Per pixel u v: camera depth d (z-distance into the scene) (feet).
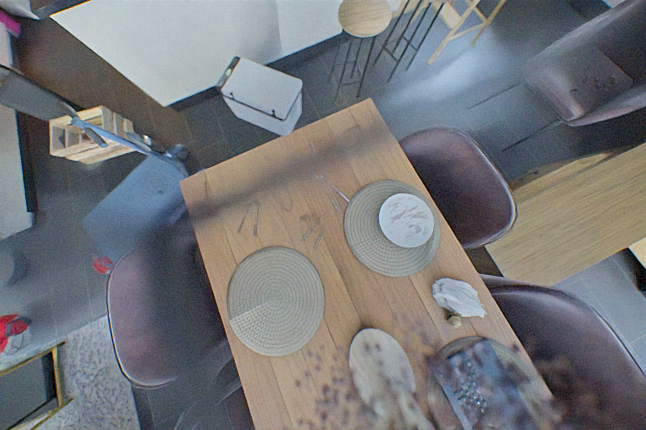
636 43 0.255
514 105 5.096
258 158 2.439
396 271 2.080
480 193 2.303
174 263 0.208
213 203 0.212
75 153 4.969
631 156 3.044
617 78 3.461
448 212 2.736
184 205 0.213
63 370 4.203
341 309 2.036
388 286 2.063
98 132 2.762
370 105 2.529
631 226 2.829
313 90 5.458
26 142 5.428
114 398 4.056
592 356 1.915
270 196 0.227
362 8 3.371
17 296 4.609
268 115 4.301
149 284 0.197
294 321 2.020
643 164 3.010
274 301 2.069
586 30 0.238
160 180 4.459
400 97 5.292
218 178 2.406
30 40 6.321
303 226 2.235
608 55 3.576
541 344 2.291
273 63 5.336
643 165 3.007
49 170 5.284
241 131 5.282
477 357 0.819
